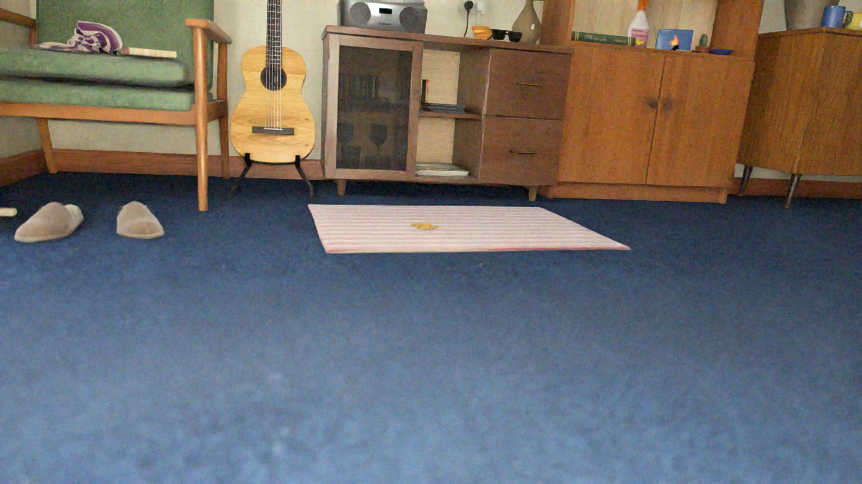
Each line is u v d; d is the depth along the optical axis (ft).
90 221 5.403
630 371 3.123
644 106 8.335
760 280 5.017
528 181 7.826
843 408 2.884
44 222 4.740
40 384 2.590
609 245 5.800
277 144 7.100
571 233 6.188
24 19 6.605
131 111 5.815
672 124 8.498
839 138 8.723
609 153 8.399
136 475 2.050
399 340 3.306
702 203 8.985
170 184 7.484
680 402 2.830
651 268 5.152
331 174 7.247
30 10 7.405
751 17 8.552
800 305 4.423
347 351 3.123
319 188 7.951
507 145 7.639
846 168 8.884
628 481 2.206
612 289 4.489
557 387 2.892
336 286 4.121
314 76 8.324
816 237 7.011
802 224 7.804
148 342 3.065
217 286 3.956
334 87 7.000
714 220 7.646
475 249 5.308
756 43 9.446
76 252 4.470
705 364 3.274
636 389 2.929
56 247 4.559
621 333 3.635
